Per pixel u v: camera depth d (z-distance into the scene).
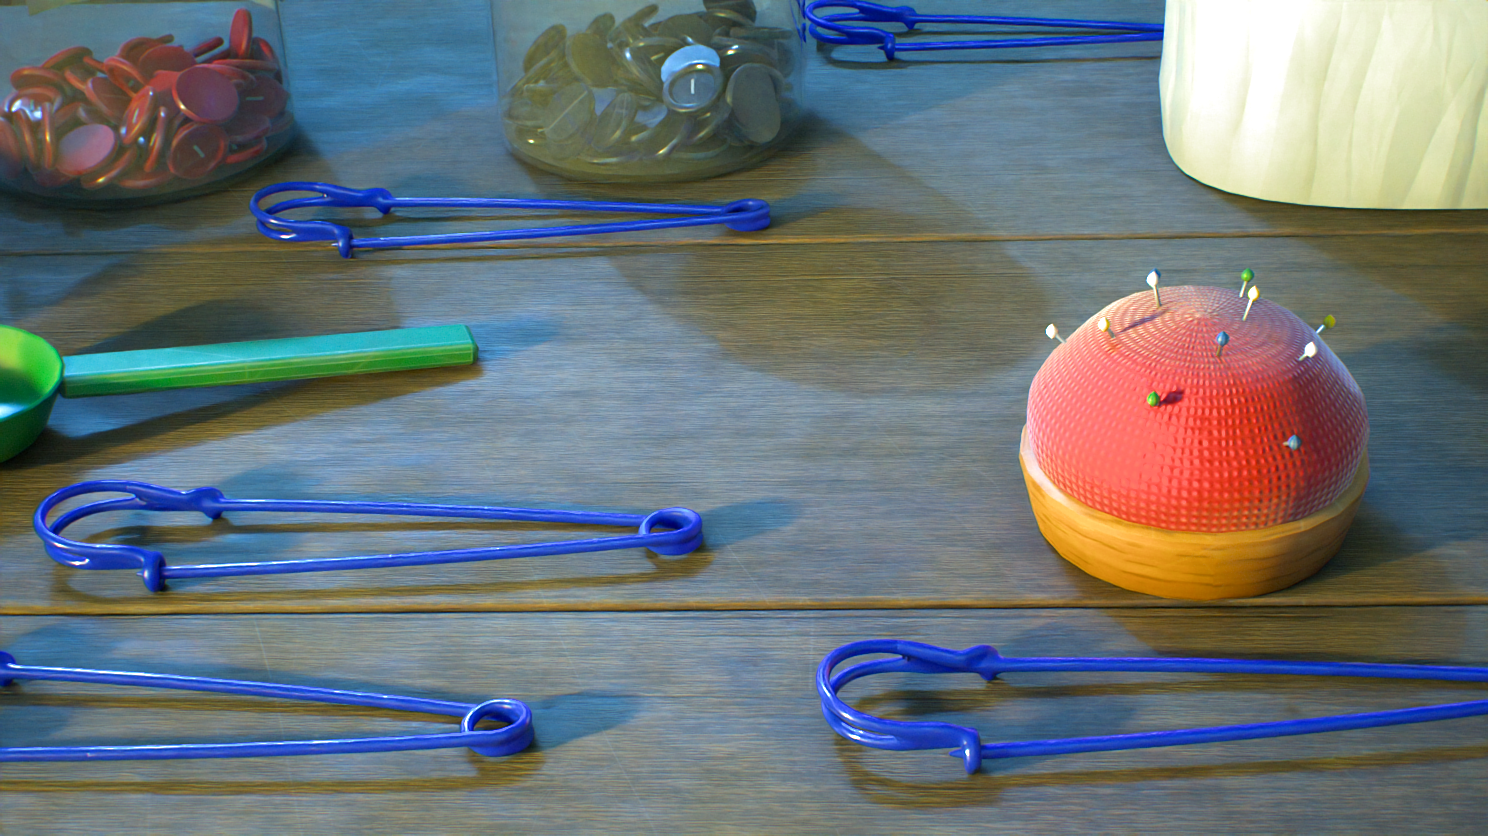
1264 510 0.402
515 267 0.545
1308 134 0.549
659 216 0.567
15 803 0.377
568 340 0.512
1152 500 0.404
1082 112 0.616
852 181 0.582
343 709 0.396
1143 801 0.367
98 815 0.373
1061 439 0.414
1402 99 0.542
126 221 0.576
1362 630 0.406
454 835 0.366
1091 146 0.596
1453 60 0.536
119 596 0.429
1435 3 0.529
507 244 0.558
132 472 0.468
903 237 0.553
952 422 0.474
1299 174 0.555
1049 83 0.635
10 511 0.456
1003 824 0.364
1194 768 0.374
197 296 0.537
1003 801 0.368
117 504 0.449
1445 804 0.364
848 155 0.596
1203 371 0.405
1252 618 0.410
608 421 0.480
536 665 0.405
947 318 0.515
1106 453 0.407
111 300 0.537
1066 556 0.426
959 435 0.470
